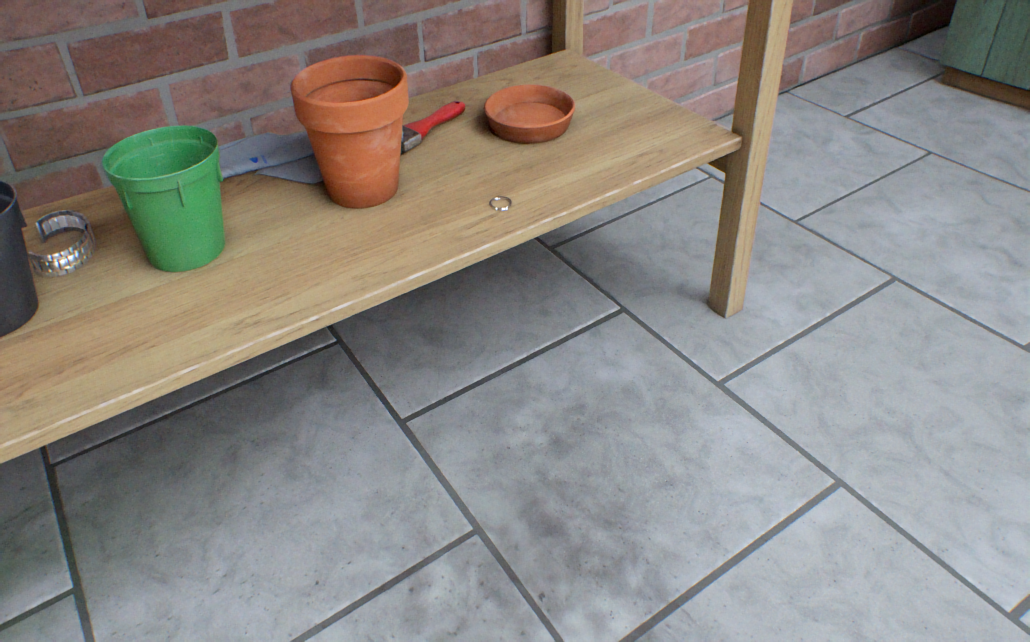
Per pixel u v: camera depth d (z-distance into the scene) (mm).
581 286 1480
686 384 1273
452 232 1055
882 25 2242
